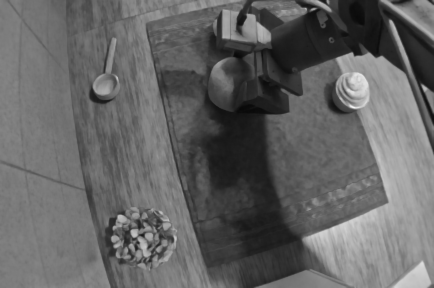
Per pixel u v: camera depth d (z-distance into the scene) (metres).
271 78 0.356
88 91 0.507
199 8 0.551
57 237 0.316
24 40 0.337
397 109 0.509
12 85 0.292
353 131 0.492
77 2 0.556
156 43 0.526
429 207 0.465
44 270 0.263
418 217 0.461
